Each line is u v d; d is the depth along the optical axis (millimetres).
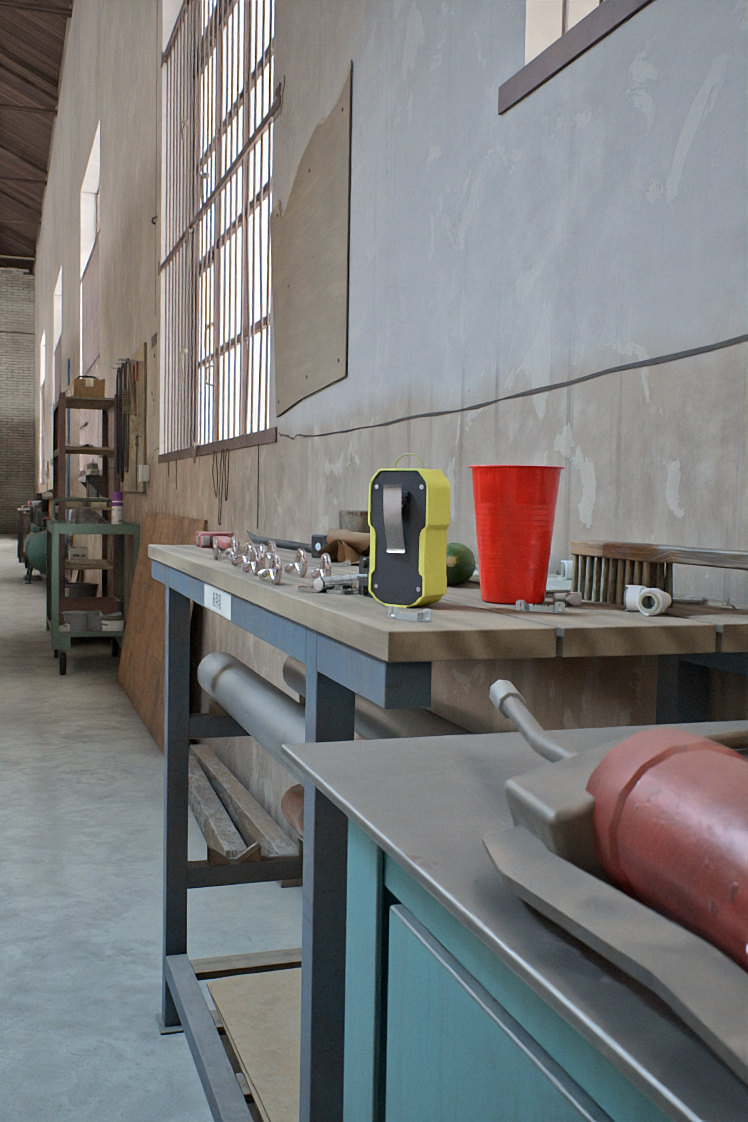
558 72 1556
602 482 1442
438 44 1984
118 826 3318
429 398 2025
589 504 1473
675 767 349
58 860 3002
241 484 3617
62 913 2624
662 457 1311
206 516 4237
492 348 1765
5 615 8956
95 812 3460
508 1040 412
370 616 956
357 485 2436
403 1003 520
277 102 3117
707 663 1141
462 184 1880
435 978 481
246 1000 1855
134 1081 1879
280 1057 1668
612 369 1416
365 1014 568
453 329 1917
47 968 2319
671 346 1293
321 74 2710
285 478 3055
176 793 2043
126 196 6954
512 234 1696
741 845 294
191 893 2770
